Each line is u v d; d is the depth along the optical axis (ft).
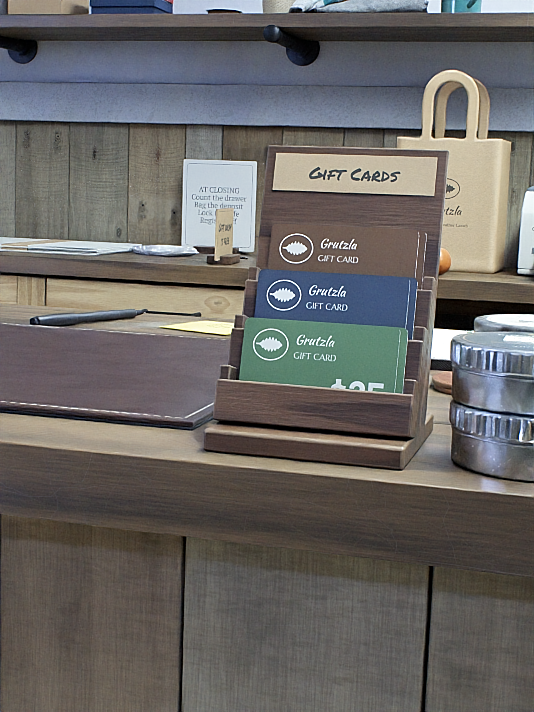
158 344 3.258
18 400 2.376
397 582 2.012
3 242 8.506
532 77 8.265
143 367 2.850
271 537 1.964
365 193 2.245
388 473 1.947
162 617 2.145
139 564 2.144
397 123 8.497
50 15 8.359
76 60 9.168
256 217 8.940
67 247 8.227
